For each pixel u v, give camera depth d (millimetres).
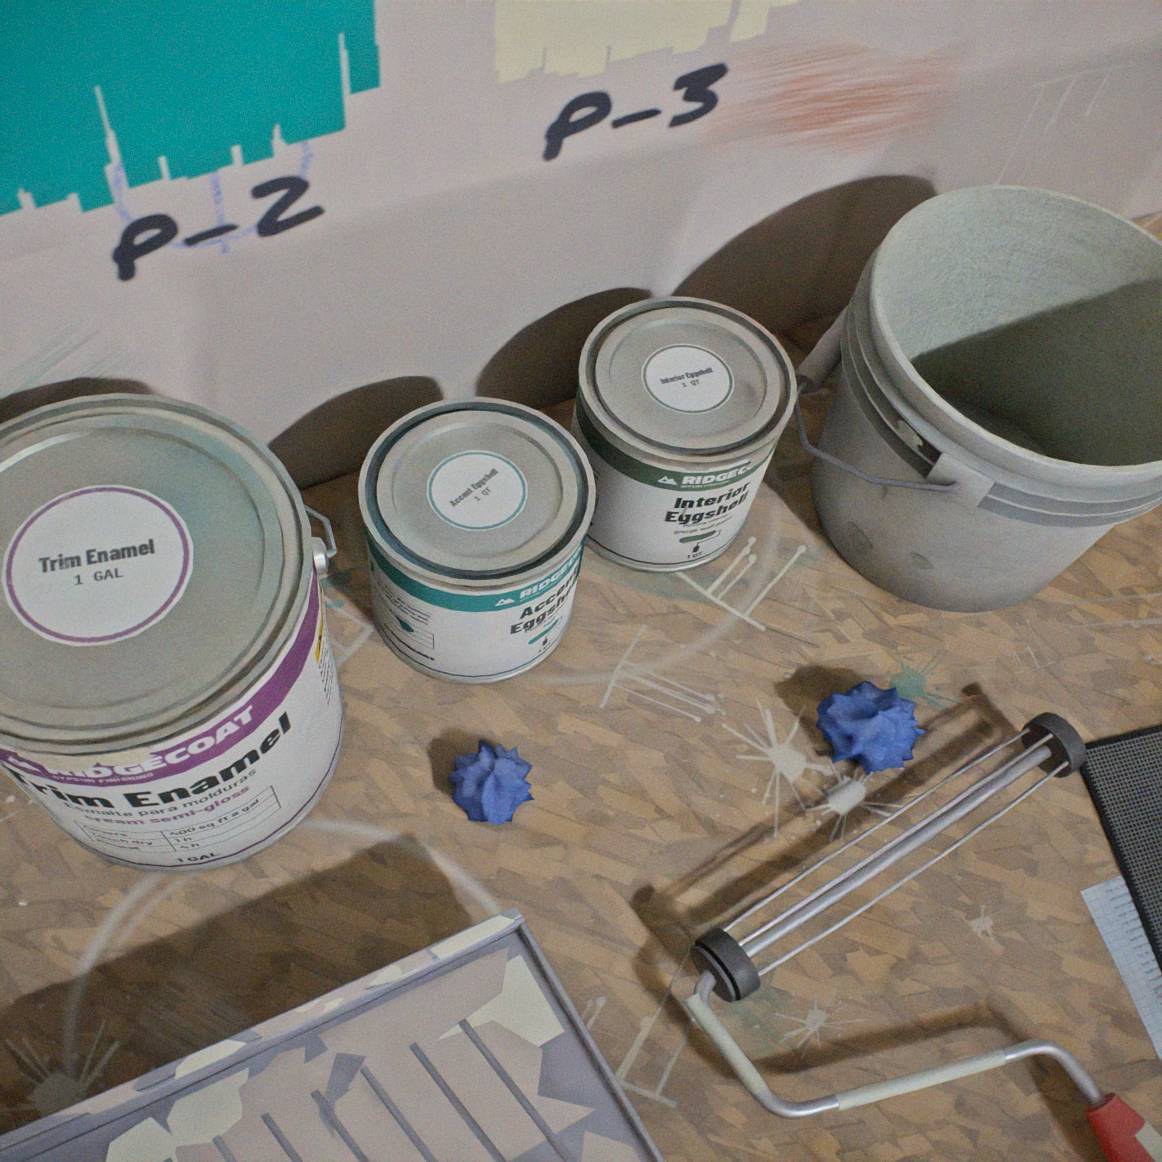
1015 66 690
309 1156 534
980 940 653
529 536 608
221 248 550
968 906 662
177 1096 545
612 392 648
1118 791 698
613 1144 538
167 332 581
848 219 760
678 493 661
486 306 678
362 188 557
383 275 618
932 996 637
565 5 510
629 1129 541
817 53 610
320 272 595
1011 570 685
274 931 624
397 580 614
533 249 653
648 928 643
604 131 595
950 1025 630
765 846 669
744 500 699
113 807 529
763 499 772
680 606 732
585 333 744
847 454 694
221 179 514
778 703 709
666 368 661
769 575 747
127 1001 600
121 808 530
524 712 693
